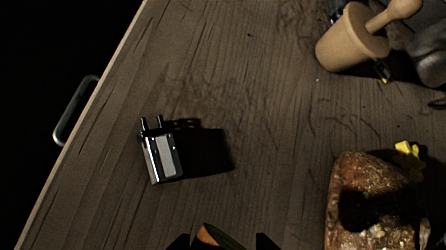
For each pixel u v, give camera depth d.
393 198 0.360
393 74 0.633
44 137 1.048
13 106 1.028
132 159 0.305
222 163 0.355
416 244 0.364
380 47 0.461
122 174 0.295
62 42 1.192
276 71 0.455
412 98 0.641
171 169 0.302
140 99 0.331
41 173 1.006
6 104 1.018
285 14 0.515
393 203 0.357
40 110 1.070
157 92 0.344
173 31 0.385
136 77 0.338
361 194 0.369
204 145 0.351
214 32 0.419
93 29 1.277
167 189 0.312
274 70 0.454
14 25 1.117
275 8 0.507
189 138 0.344
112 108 0.312
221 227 0.327
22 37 1.118
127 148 0.306
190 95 0.365
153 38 0.366
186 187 0.323
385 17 0.434
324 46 0.496
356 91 0.542
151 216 0.295
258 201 0.362
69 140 0.284
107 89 0.317
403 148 0.533
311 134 0.447
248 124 0.394
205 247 0.191
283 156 0.405
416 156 0.538
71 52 1.197
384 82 0.600
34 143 1.025
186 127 0.347
